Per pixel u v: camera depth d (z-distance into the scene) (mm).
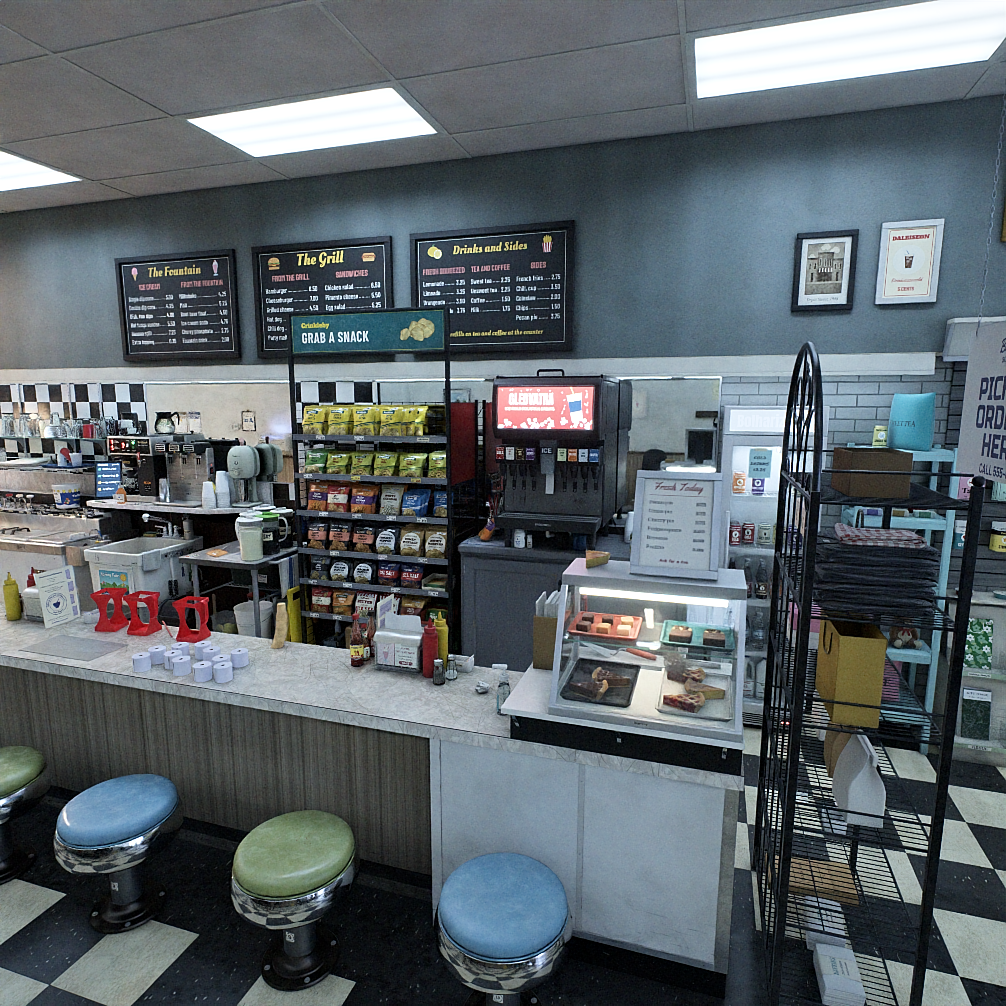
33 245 4805
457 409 3870
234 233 4276
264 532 4200
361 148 3604
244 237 4258
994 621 3410
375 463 3946
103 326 4722
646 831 1985
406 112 3161
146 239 4493
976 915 2333
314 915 1931
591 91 2942
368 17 2380
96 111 3152
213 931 2255
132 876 2312
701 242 3432
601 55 2637
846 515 3546
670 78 2823
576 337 3706
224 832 2685
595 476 3449
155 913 2323
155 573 4561
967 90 2922
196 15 2371
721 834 1914
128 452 4836
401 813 2403
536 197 3654
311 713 2295
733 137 3313
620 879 2036
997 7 2314
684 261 3472
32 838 2734
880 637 1689
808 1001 1800
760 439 3386
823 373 3347
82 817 2196
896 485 1650
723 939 1961
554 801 2064
